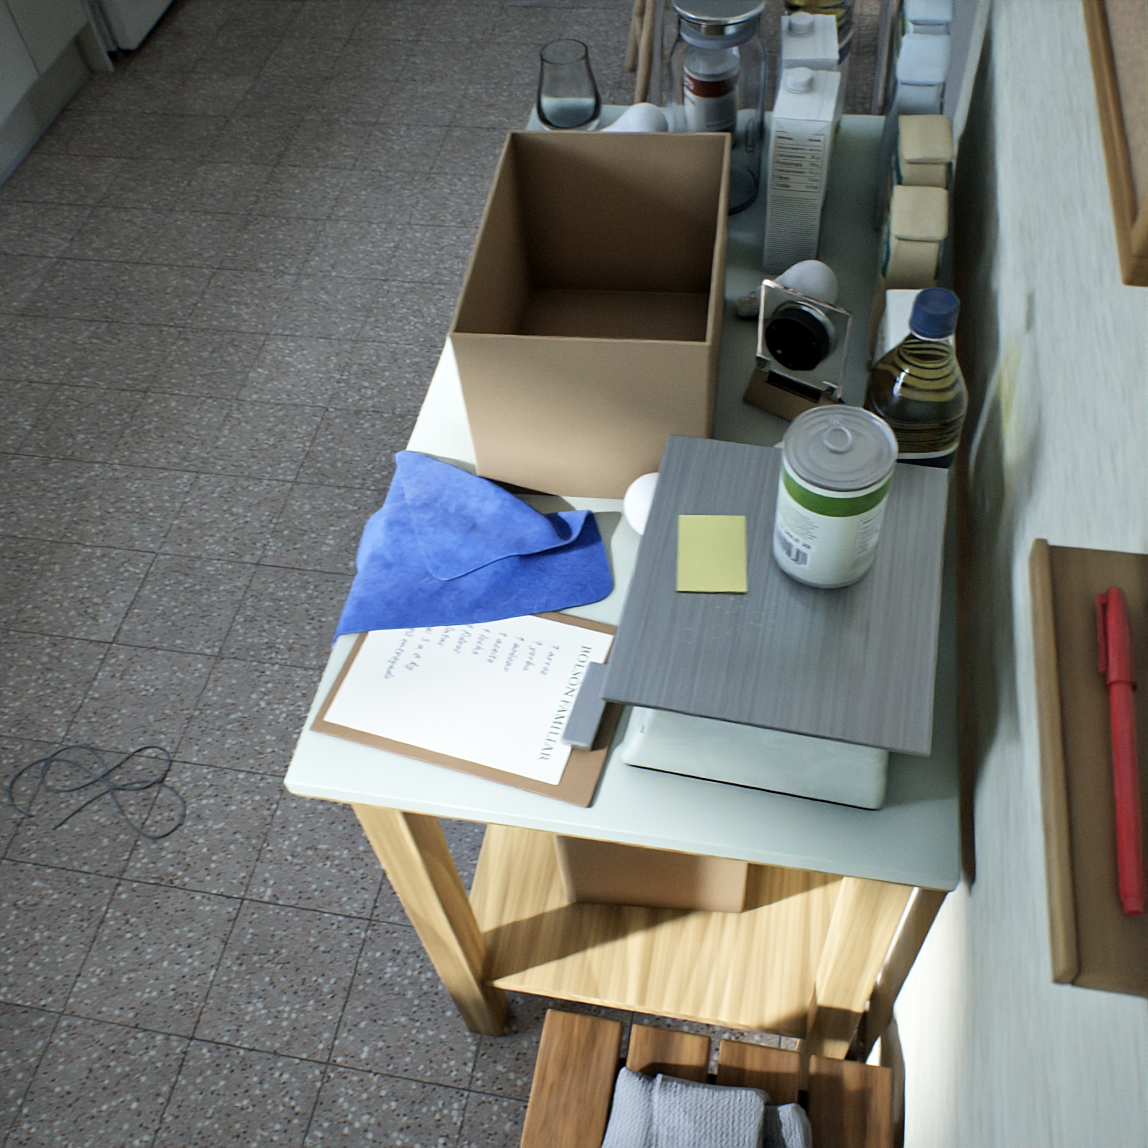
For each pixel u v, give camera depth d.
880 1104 1.070
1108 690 0.480
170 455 2.280
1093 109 0.746
